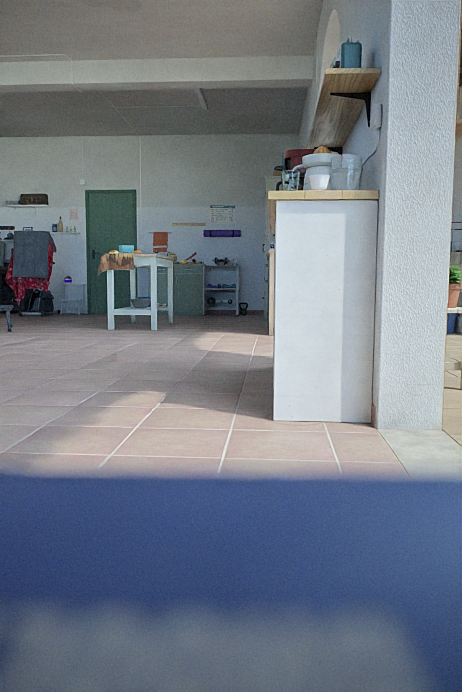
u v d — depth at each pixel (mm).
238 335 6088
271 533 130
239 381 3289
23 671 83
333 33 4724
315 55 5907
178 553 120
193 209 9777
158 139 9699
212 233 9677
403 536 129
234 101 7854
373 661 86
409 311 2181
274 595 104
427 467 1773
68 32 5697
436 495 154
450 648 89
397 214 2148
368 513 142
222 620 97
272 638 92
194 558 118
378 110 2181
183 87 6566
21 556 119
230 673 84
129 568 114
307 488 159
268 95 7595
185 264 9446
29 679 82
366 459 1850
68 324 7511
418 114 2106
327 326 2298
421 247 2154
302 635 92
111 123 8980
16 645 90
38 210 9964
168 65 6357
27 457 1854
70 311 10108
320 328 2301
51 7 5177
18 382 3217
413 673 84
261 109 8213
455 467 1774
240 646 89
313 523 136
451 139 2107
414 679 82
